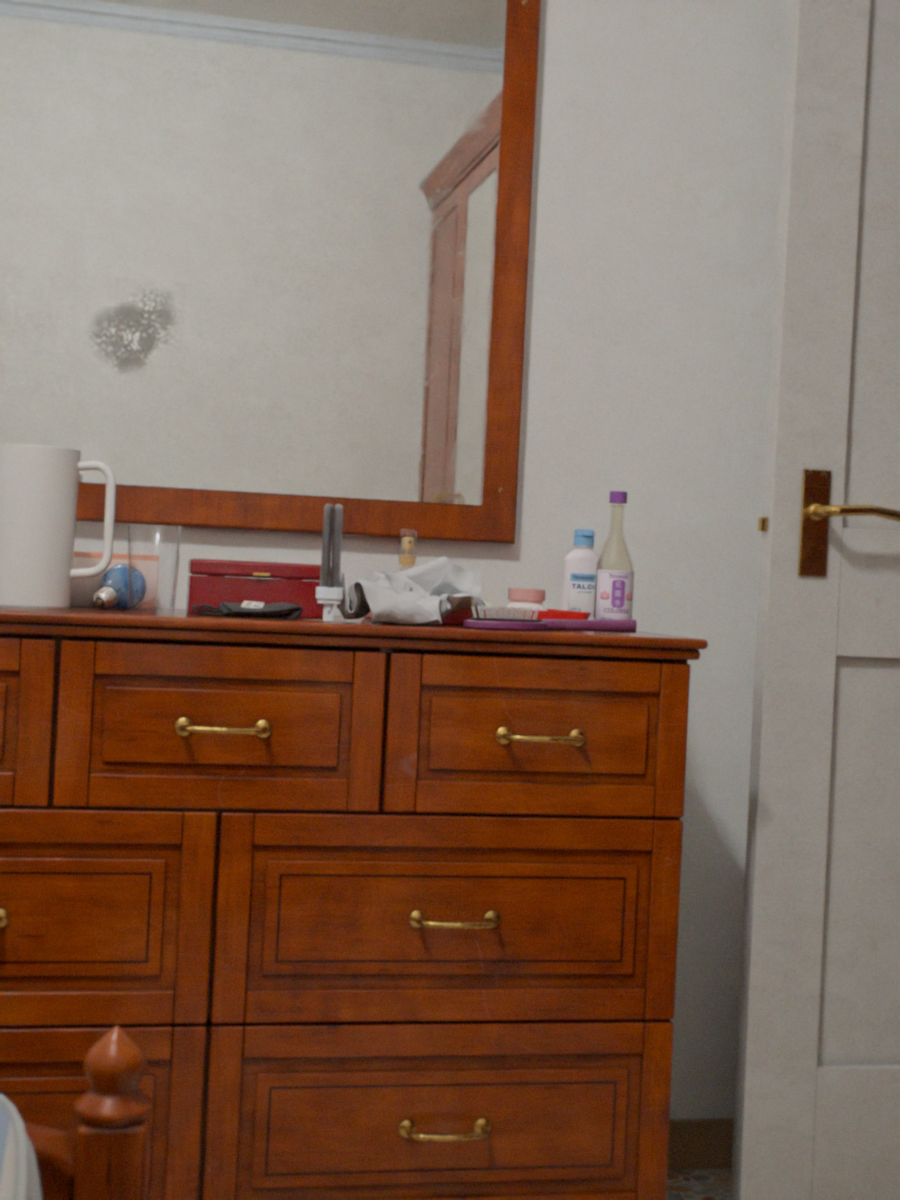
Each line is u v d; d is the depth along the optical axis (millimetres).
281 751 2052
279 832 2052
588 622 2145
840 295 2350
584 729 2132
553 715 2123
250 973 2054
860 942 2384
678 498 2610
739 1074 2366
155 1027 2027
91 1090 1208
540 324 2559
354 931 2074
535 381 2559
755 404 2634
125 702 2011
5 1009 1987
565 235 2565
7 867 1986
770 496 2347
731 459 2627
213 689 2039
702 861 2628
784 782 2346
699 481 2617
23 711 1986
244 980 2045
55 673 2013
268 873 2051
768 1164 2350
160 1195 2035
